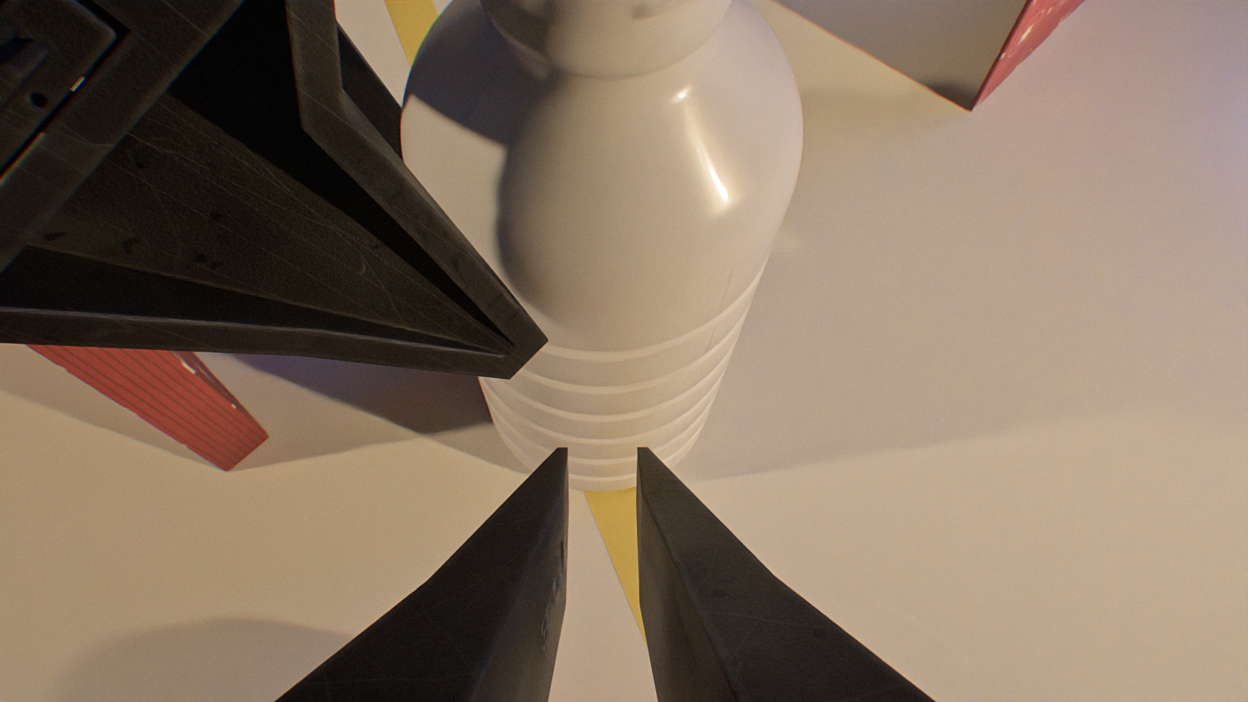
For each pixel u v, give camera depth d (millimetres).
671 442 249
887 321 313
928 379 305
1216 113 355
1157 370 309
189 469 284
